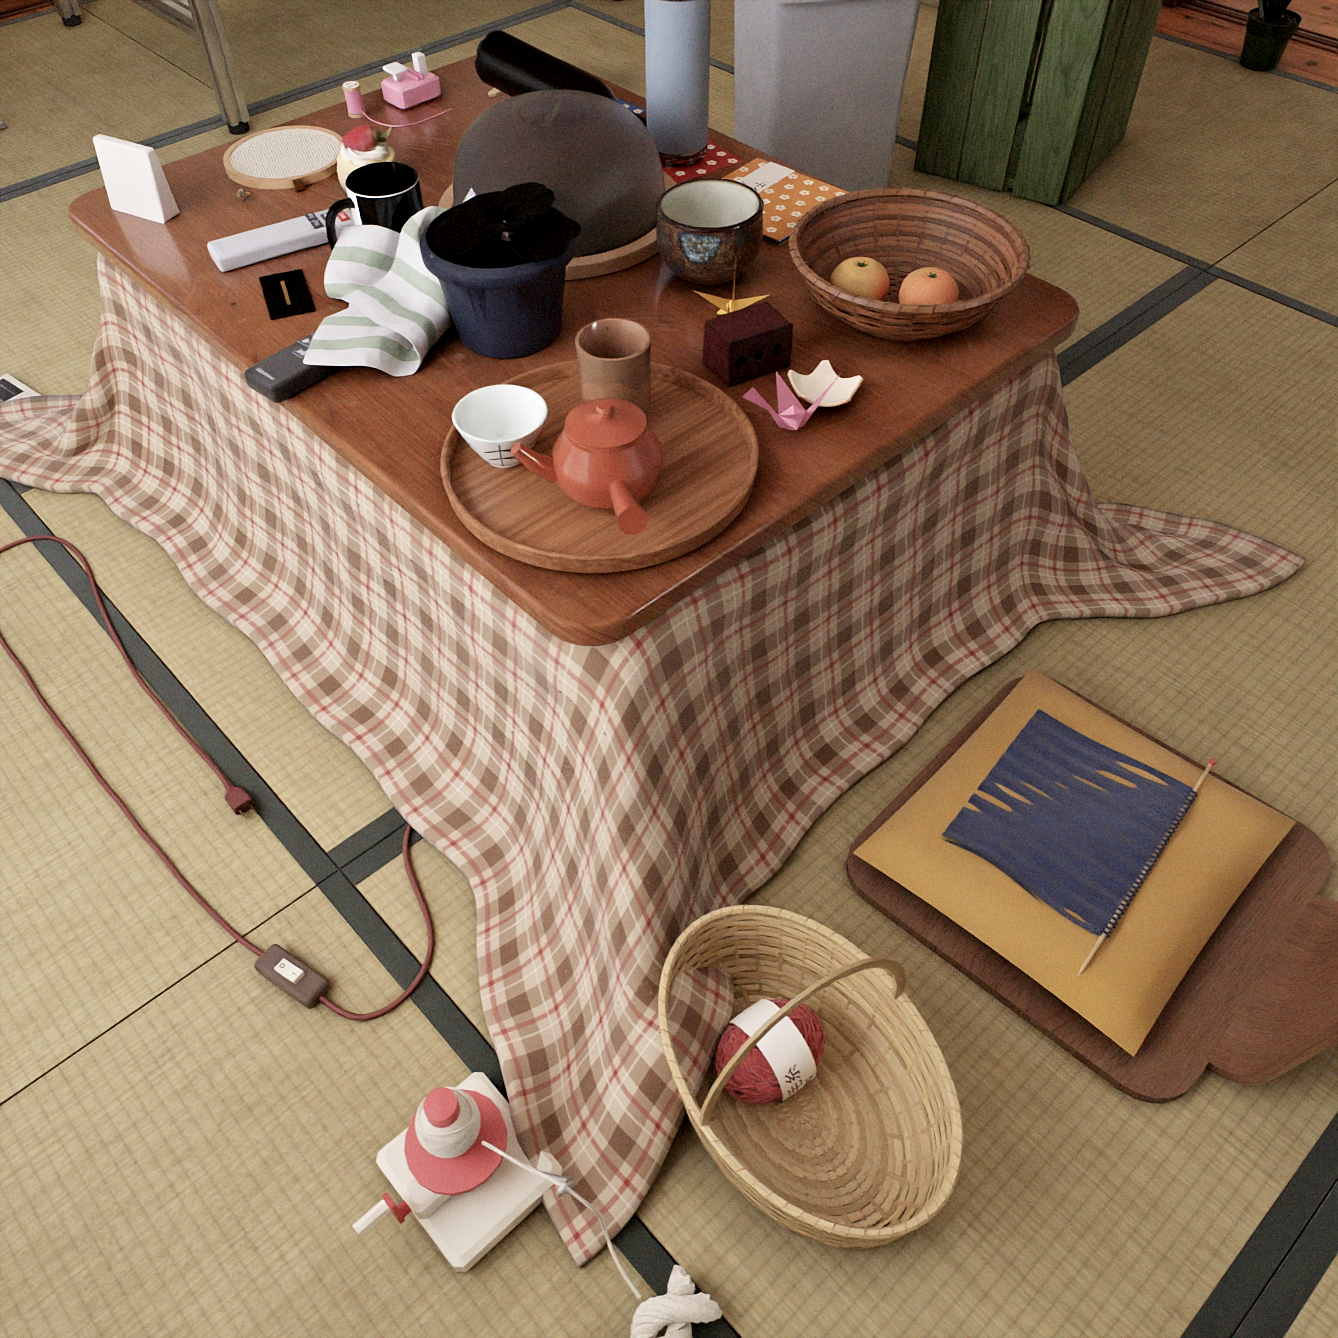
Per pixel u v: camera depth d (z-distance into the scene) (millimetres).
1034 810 1242
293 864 1278
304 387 1196
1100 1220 1026
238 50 2768
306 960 1201
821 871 1263
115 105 2574
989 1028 1144
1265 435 1753
